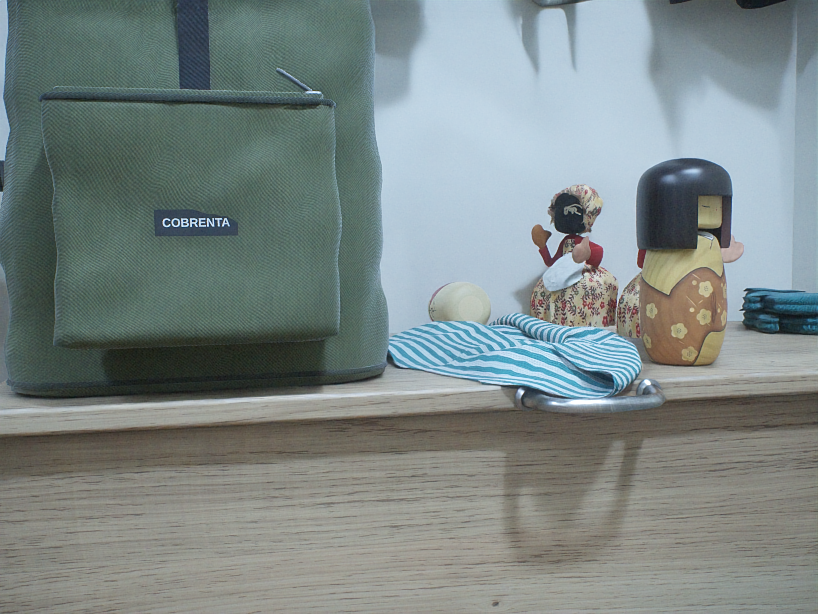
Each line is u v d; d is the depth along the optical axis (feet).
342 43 1.941
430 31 3.175
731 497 2.136
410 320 3.244
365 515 1.951
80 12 1.831
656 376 2.041
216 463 1.875
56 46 1.807
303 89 1.871
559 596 2.063
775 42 3.458
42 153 1.799
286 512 1.914
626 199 3.381
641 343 2.718
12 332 1.856
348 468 1.935
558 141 3.307
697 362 2.187
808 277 3.446
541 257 3.329
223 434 1.873
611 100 3.337
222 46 1.882
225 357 1.922
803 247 3.473
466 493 1.995
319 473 1.922
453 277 3.265
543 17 3.257
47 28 1.804
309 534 1.928
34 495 1.804
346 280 1.970
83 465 1.819
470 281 3.280
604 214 3.368
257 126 1.749
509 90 3.252
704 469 2.115
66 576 1.829
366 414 1.880
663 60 3.367
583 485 2.053
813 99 3.382
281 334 1.782
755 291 3.177
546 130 3.294
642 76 3.355
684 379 2.029
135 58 1.840
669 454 2.092
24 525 1.804
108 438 1.825
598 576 2.080
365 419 1.934
